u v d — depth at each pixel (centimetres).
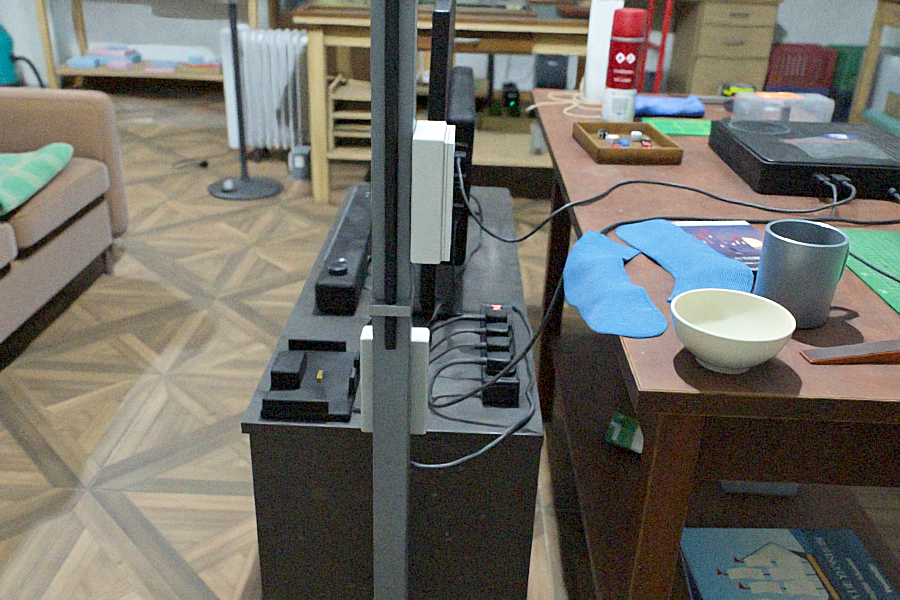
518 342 131.0
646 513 85.0
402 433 91.2
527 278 282.3
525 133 382.6
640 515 86.3
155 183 366.1
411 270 83.7
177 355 225.5
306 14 309.8
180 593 146.7
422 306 136.6
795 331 83.5
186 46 557.5
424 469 104.8
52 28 539.9
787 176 125.2
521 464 109.5
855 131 144.7
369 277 152.7
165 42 556.8
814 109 534.7
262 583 119.5
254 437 108.7
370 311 83.3
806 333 83.1
